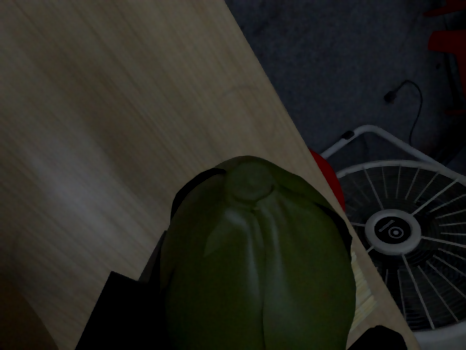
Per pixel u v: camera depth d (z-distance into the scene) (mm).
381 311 452
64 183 254
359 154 1408
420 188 1092
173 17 253
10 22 216
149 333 66
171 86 266
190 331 52
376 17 1260
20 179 242
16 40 220
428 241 1030
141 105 261
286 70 1172
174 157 282
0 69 220
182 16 255
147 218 287
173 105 270
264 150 315
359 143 1391
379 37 1289
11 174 239
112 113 254
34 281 265
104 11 235
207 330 50
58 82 235
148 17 246
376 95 1359
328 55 1222
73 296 280
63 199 257
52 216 257
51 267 267
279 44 1136
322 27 1182
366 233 998
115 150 262
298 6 1127
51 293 272
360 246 401
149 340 65
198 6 258
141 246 292
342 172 1182
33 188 247
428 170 1109
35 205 250
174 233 54
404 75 1389
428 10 1347
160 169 280
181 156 284
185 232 51
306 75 1209
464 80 1366
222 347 51
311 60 1200
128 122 260
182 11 254
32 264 261
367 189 1217
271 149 317
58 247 265
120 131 260
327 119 1296
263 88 297
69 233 265
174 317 54
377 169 1154
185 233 51
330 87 1262
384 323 462
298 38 1158
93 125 251
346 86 1290
